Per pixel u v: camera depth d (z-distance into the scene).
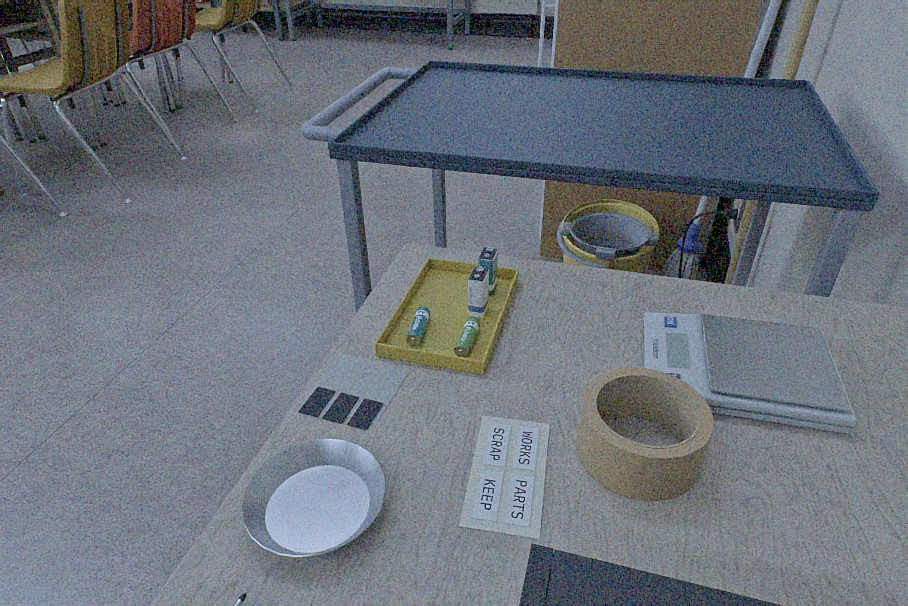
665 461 0.442
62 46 2.304
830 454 0.503
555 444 0.514
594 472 0.481
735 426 0.529
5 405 1.622
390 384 0.577
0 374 1.722
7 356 1.785
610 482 0.471
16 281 2.111
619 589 0.315
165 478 1.418
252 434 1.524
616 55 1.776
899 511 0.459
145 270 2.159
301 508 0.464
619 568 0.325
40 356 1.783
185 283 2.088
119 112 3.575
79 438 1.523
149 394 1.646
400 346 0.618
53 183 2.770
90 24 2.381
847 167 0.793
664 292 0.696
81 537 1.298
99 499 1.375
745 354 0.569
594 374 0.585
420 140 0.896
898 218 0.804
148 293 2.041
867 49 1.010
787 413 0.520
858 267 0.906
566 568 0.325
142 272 2.149
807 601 0.405
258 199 2.617
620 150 0.854
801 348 0.575
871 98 0.959
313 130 0.915
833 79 1.159
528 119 0.965
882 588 0.412
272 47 4.853
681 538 0.442
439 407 0.551
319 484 0.482
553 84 1.117
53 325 1.904
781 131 0.902
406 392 0.568
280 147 3.106
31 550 1.276
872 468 0.492
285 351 1.785
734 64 1.709
